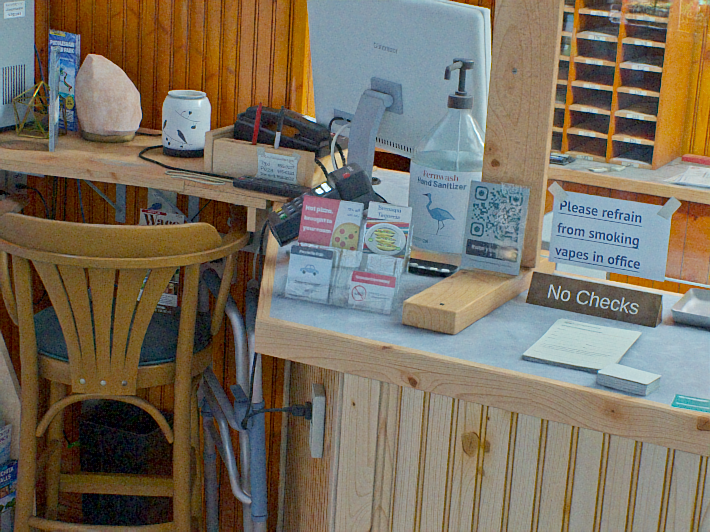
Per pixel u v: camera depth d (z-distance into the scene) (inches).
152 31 143.24
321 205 97.94
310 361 91.28
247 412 112.74
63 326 118.59
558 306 97.93
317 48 125.24
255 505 121.73
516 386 85.43
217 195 123.49
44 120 138.42
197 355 124.72
